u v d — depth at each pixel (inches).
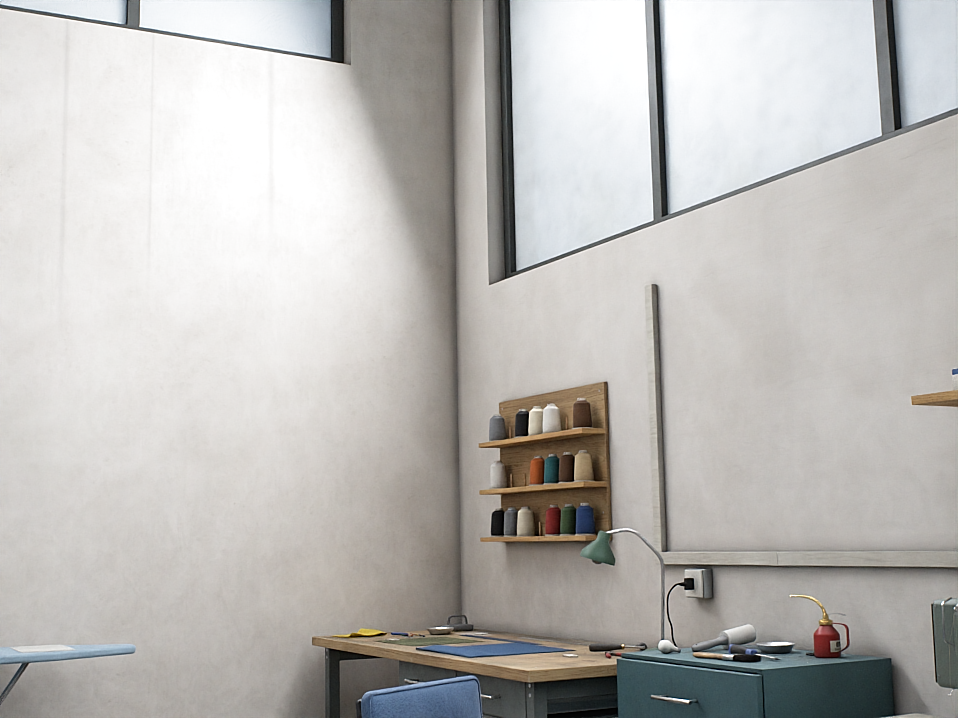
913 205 137.27
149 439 200.44
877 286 141.29
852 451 143.41
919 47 143.06
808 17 159.07
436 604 219.79
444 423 224.92
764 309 157.40
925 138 136.21
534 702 148.69
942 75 140.00
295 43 225.48
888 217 140.33
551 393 198.42
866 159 143.59
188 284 206.54
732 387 161.99
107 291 200.29
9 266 193.81
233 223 211.42
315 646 208.77
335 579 211.85
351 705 210.35
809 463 149.29
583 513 183.97
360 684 211.54
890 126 144.89
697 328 168.72
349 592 212.70
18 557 189.12
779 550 153.01
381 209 224.47
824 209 149.08
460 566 222.84
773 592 153.55
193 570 201.05
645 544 176.43
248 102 215.35
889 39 145.83
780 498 153.30
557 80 210.64
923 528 133.98
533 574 201.73
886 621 137.79
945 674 110.32
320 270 217.61
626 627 179.36
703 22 177.49
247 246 212.05
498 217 221.54
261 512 207.41
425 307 226.07
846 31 153.19
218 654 201.19
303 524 210.47
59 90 200.71
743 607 158.14
